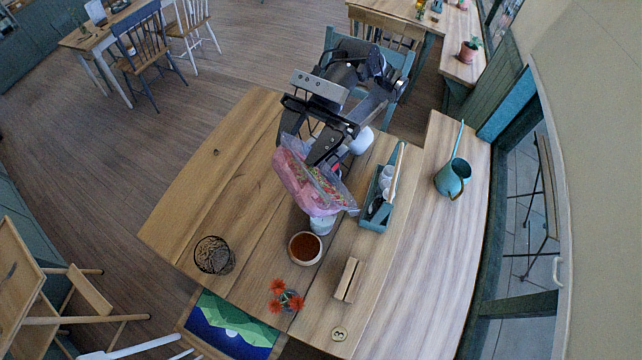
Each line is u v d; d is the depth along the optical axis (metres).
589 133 0.316
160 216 0.670
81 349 0.974
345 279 0.580
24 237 0.938
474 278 0.723
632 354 0.128
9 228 0.569
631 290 0.161
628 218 0.198
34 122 1.873
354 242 0.658
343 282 0.577
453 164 0.864
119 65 1.536
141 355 1.025
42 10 2.248
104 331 1.056
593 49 0.320
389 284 0.722
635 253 0.173
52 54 2.652
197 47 2.352
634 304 0.151
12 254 0.526
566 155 0.375
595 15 0.313
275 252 0.639
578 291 0.244
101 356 0.411
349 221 0.686
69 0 2.563
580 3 0.364
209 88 2.006
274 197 0.714
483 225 0.818
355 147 0.741
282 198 0.714
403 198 0.724
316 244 0.640
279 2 2.924
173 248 0.628
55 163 1.609
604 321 0.180
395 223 0.686
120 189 1.517
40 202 1.419
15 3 1.862
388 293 0.709
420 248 0.778
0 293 0.455
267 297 0.582
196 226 0.663
